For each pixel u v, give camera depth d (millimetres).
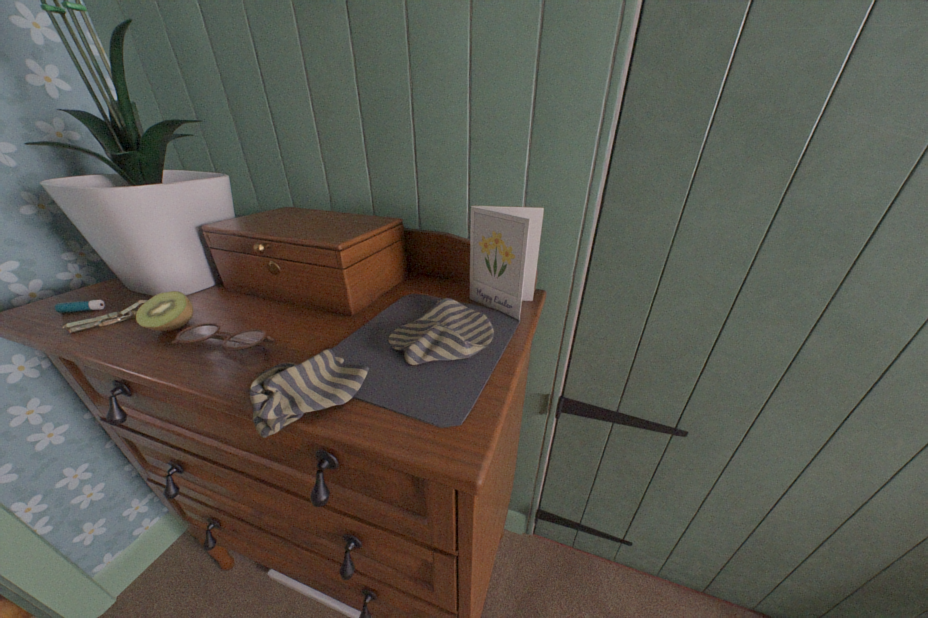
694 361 579
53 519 713
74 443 724
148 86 668
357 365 357
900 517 594
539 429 772
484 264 500
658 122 440
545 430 771
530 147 502
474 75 480
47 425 680
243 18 546
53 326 454
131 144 489
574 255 556
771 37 373
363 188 623
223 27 563
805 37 365
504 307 502
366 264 500
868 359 492
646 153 460
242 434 431
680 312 547
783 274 476
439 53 481
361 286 498
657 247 512
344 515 451
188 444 506
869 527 623
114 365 386
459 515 360
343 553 521
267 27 540
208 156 704
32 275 626
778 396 561
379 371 379
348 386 336
